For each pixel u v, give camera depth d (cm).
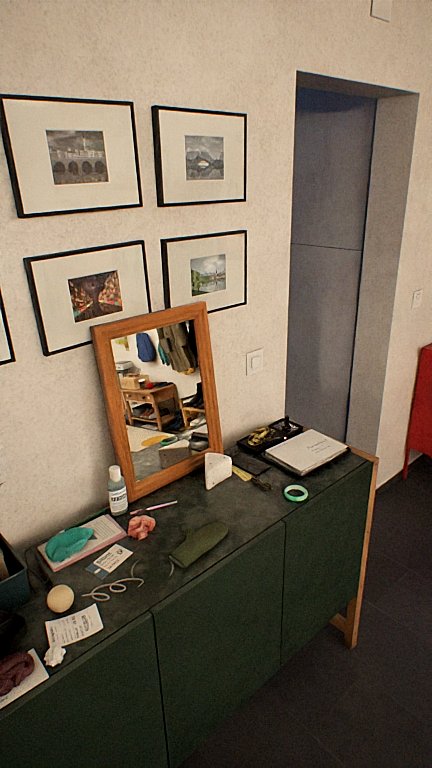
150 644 107.8
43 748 94.5
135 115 121.2
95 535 127.7
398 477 300.8
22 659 92.2
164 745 122.9
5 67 99.5
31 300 116.5
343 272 255.6
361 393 266.6
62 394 129.2
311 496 142.9
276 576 137.3
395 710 172.1
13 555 111.2
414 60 192.9
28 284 115.0
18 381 120.0
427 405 275.2
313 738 164.1
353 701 175.4
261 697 177.4
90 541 125.6
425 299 258.7
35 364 121.7
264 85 145.8
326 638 199.4
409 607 212.8
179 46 123.9
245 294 162.3
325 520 148.0
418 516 268.9
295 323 290.0
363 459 160.8
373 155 223.9
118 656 101.7
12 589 105.3
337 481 149.8
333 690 179.3
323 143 243.1
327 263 261.4
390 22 176.7
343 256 252.9
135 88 119.2
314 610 160.8
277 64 146.9
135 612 106.0
